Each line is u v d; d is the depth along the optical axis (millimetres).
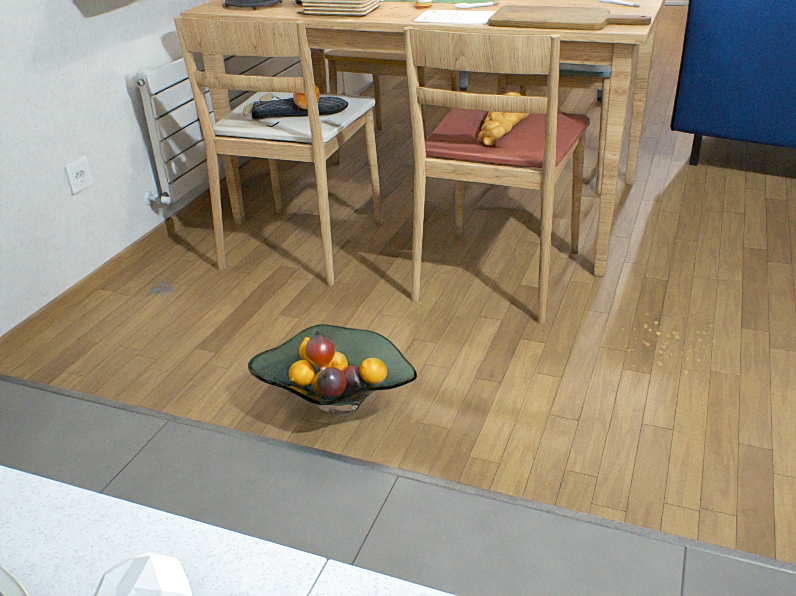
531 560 1524
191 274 2542
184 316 2326
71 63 2250
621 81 2104
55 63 2196
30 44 2106
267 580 411
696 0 2743
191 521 448
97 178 2418
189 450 1828
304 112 2414
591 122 3618
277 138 2313
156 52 2584
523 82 2848
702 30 2759
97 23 2321
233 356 2142
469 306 2313
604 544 1550
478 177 2114
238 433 1869
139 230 2641
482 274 2470
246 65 2959
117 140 2475
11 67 2061
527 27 2099
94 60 2332
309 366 1877
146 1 2503
